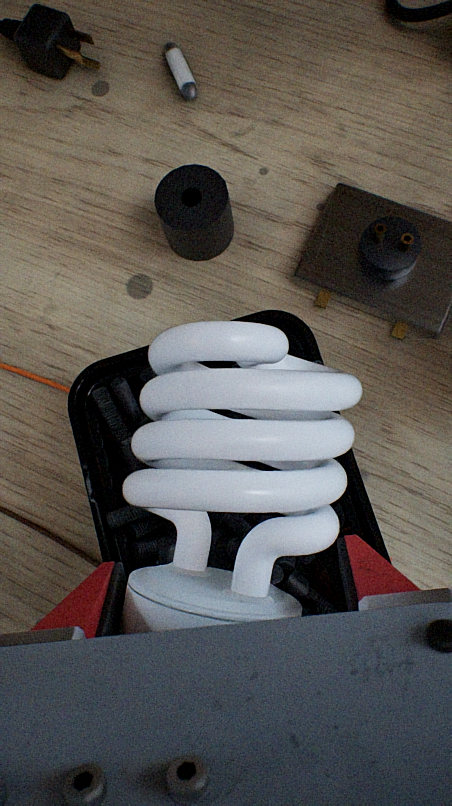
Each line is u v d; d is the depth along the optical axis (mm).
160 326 357
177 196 338
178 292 361
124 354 314
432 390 335
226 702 104
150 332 357
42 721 105
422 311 333
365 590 145
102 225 376
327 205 354
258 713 101
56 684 112
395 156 370
